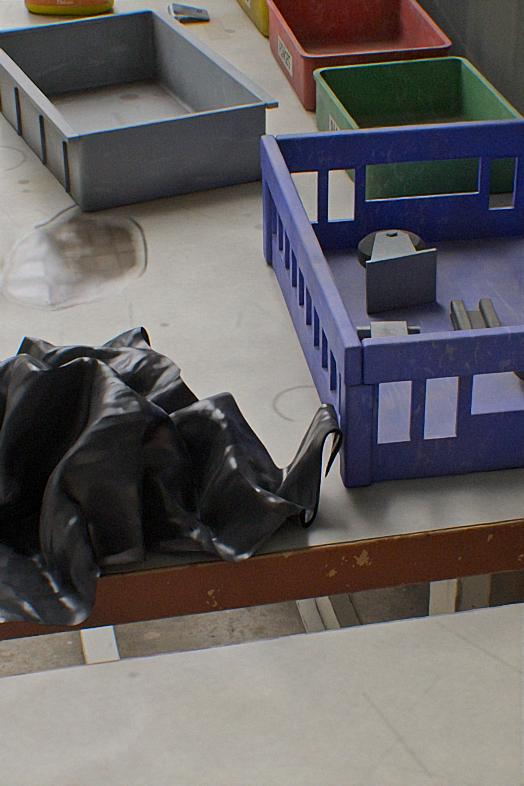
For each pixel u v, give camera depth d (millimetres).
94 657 2023
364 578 1090
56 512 1017
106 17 1745
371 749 911
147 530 1060
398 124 1672
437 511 1103
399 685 956
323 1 1859
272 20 1832
